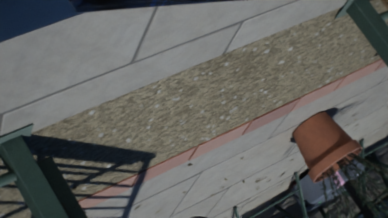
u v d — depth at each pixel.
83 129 1.892
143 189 2.638
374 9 2.199
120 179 2.400
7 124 1.623
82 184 2.236
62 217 1.631
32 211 1.657
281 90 2.571
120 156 2.217
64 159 1.988
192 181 2.912
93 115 1.854
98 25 1.488
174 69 1.891
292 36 2.180
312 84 2.728
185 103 2.149
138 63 1.742
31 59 1.450
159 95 1.987
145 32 1.635
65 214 1.637
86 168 2.140
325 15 2.187
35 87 1.557
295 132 3.141
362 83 3.146
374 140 4.576
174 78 1.947
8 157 1.660
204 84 2.106
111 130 2.004
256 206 4.155
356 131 3.973
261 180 3.640
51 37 1.424
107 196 2.452
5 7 0.235
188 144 2.492
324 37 2.353
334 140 3.060
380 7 2.418
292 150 3.470
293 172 3.936
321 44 2.395
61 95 1.656
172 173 2.671
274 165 3.520
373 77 3.169
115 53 1.635
